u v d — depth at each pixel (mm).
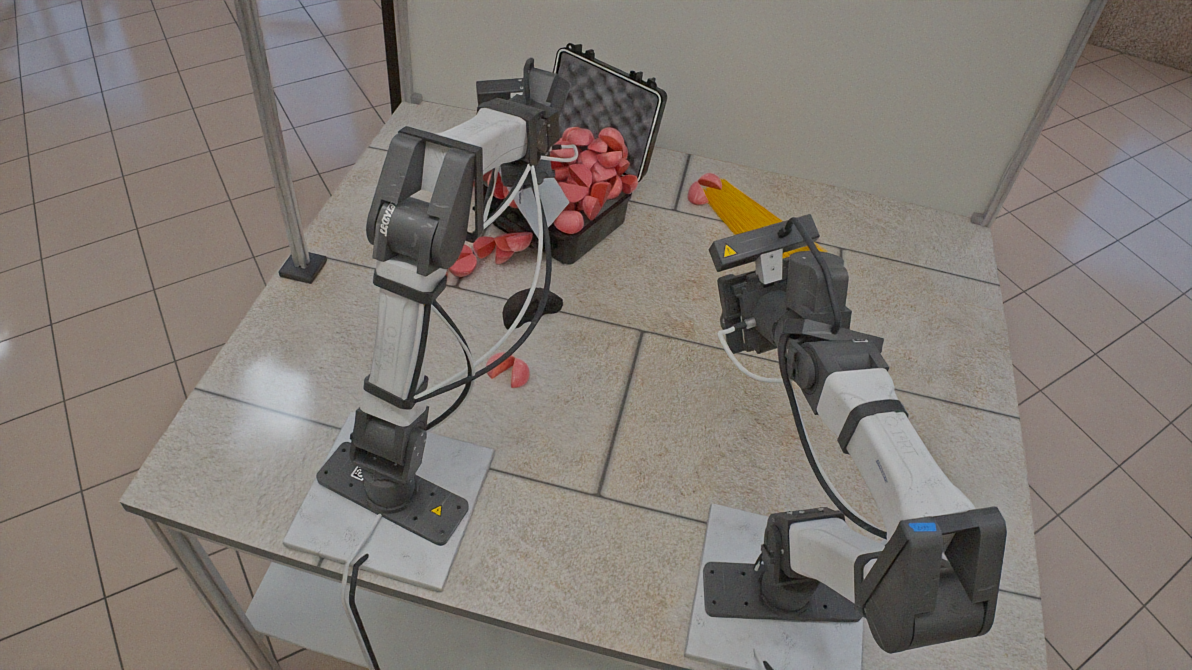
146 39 3208
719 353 1274
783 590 933
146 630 1621
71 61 3072
